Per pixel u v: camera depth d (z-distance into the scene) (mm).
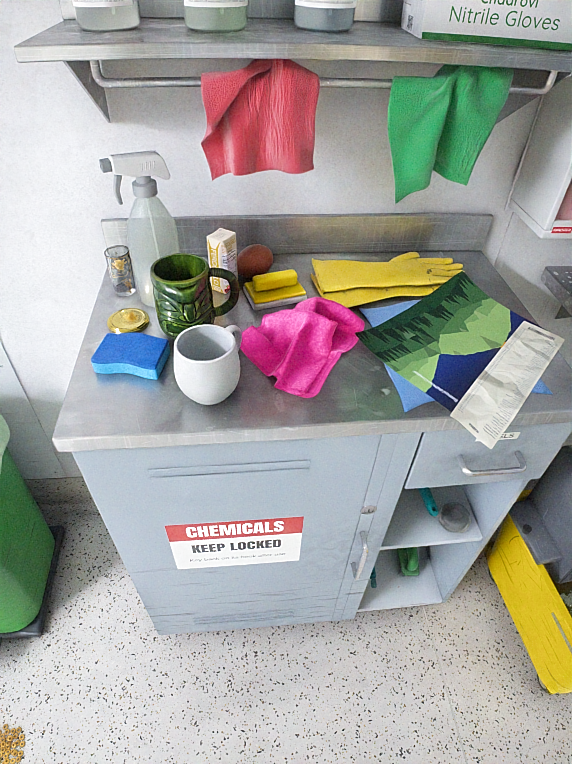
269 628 1302
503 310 854
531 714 1157
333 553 948
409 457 742
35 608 1253
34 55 518
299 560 955
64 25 628
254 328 743
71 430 629
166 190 880
